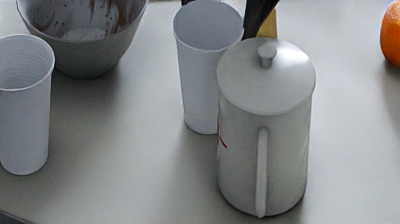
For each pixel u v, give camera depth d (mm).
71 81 1174
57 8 1213
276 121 1003
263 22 1116
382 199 1083
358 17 1269
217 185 1084
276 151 1020
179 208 1062
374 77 1202
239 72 1018
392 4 1207
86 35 1218
